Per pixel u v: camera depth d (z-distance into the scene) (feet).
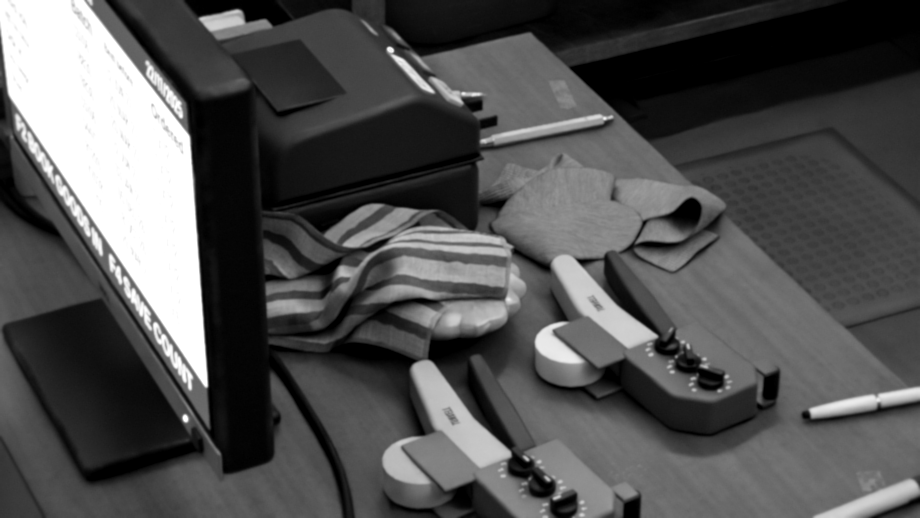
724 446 5.423
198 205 4.558
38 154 5.727
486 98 6.782
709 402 5.395
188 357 4.906
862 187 11.172
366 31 6.128
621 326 5.658
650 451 5.406
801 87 12.014
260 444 4.916
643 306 5.748
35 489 5.284
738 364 5.511
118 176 5.062
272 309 5.696
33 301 5.908
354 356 5.715
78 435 5.376
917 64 12.223
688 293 5.948
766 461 5.377
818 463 5.371
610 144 6.566
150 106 4.684
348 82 5.893
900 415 5.524
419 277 5.600
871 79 12.087
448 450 5.247
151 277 5.020
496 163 6.478
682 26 11.211
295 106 5.800
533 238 6.068
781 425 5.490
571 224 6.135
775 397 5.541
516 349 5.742
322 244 5.711
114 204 5.156
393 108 5.797
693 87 12.010
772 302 5.915
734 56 12.310
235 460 4.907
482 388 5.474
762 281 5.994
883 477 5.329
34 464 5.359
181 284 4.810
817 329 5.817
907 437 5.453
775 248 10.725
